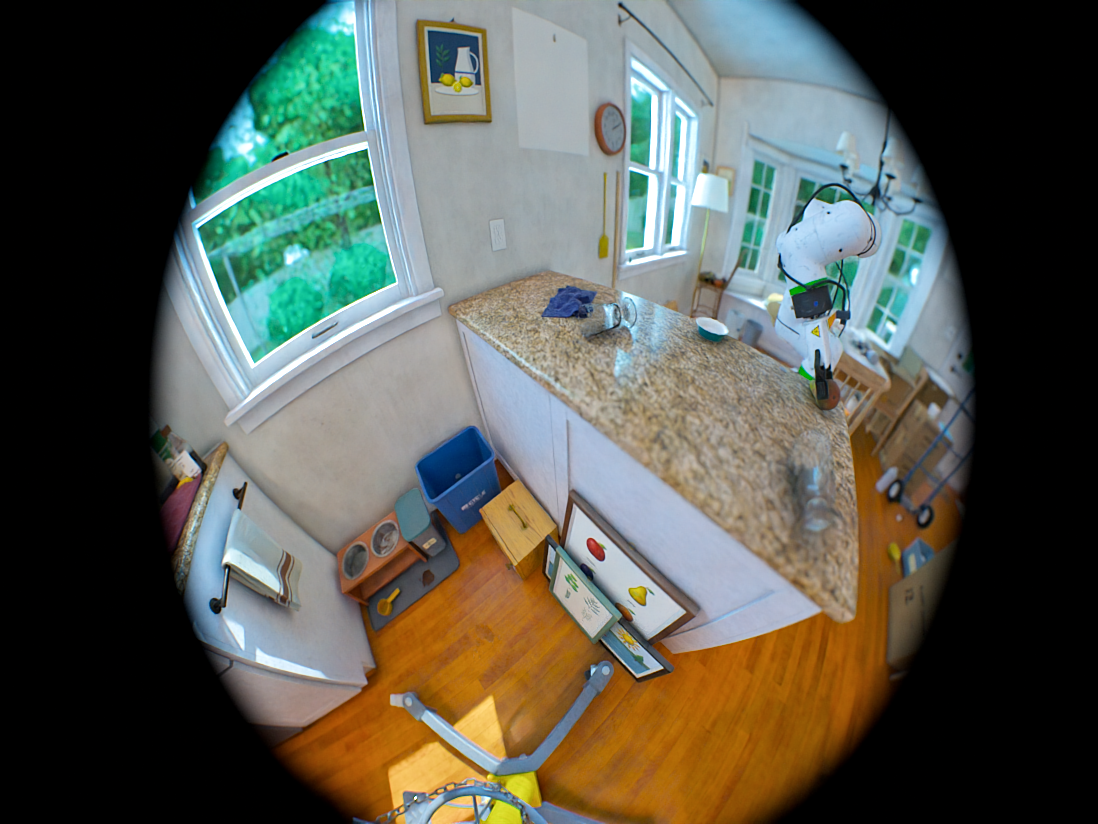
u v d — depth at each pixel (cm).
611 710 61.5
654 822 28.5
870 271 128.0
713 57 106.6
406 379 89.3
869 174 81.4
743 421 40.0
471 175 71.9
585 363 54.6
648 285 197.2
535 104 70.8
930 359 76.5
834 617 16.0
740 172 176.5
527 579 100.6
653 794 36.4
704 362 54.3
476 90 54.4
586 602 74.9
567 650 79.1
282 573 42.1
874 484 100.7
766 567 26.7
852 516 22.5
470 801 35.1
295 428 59.0
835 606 15.9
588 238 127.5
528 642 81.4
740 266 518.2
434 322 89.0
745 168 171.7
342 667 47.7
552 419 61.9
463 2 31.5
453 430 117.7
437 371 98.8
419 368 91.9
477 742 52.0
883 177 68.3
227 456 37.4
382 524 95.4
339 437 74.4
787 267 38.9
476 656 76.0
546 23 50.3
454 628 83.2
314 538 74.5
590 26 58.9
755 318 240.1
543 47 56.8
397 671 65.8
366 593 82.7
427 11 28.0
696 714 54.7
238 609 21.6
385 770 35.4
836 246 26.5
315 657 39.3
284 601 37.3
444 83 46.7
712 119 158.9
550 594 95.8
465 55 44.4
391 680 62.5
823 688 41.4
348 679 46.4
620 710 61.1
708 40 88.0
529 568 98.4
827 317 34.7
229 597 20.4
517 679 70.8
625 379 50.0
